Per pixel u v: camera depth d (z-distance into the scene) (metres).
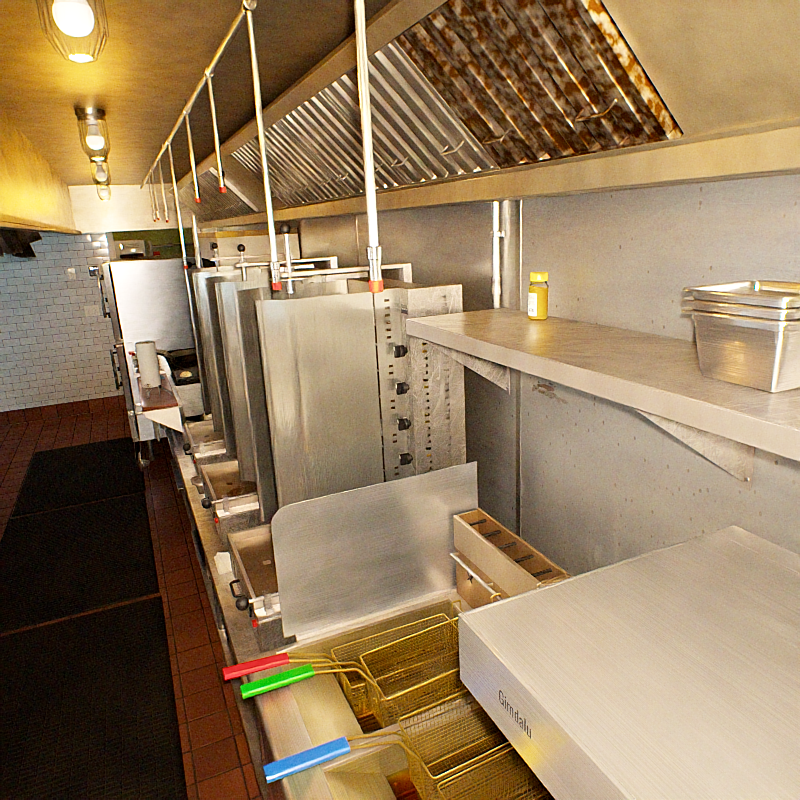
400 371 1.787
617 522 1.449
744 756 0.581
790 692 0.654
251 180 3.370
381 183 2.056
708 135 0.946
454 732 1.378
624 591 0.842
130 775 2.282
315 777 1.235
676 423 1.011
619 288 1.328
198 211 5.806
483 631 0.775
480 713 1.398
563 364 1.057
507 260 1.692
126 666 2.862
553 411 1.608
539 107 1.195
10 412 6.779
